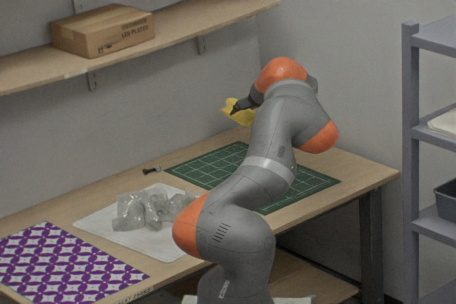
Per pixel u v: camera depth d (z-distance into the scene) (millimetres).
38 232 3400
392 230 3868
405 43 2845
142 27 3267
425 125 2986
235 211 2837
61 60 3193
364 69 3589
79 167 3613
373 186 3589
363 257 3844
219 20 3412
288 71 3358
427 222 3147
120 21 3219
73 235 3376
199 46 3710
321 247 4201
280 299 3193
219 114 3916
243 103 3550
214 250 2812
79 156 3594
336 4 3539
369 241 3780
